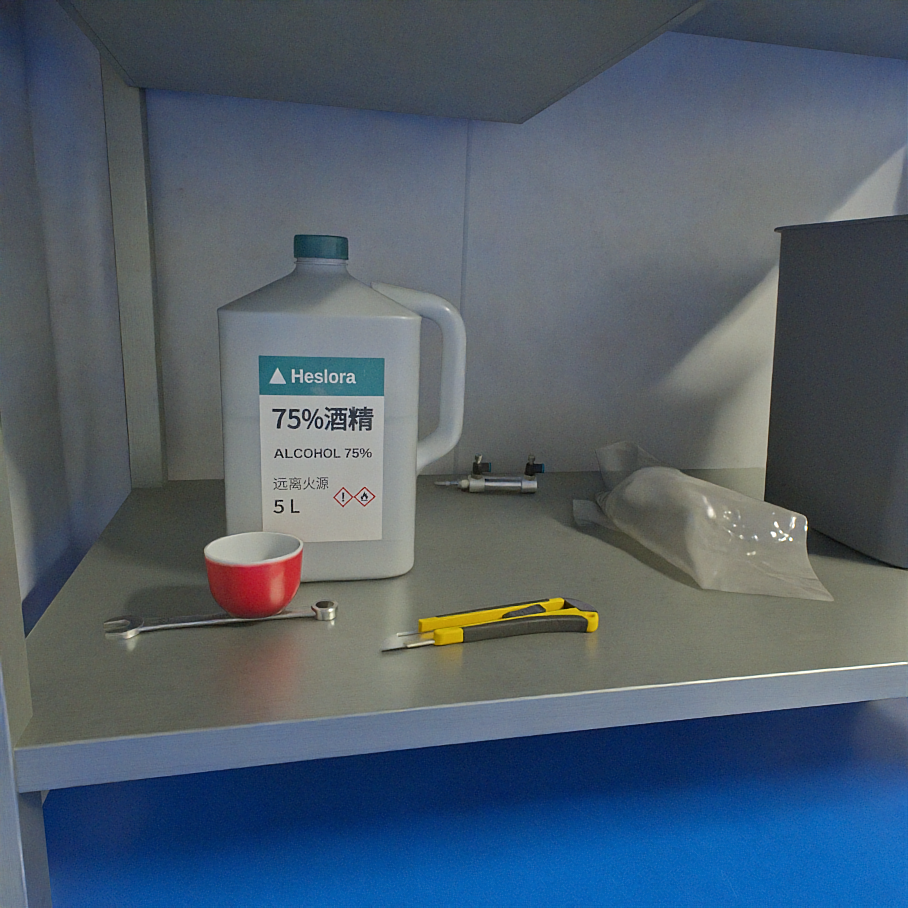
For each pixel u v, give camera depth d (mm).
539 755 758
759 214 1037
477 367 997
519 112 812
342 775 716
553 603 586
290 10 529
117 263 820
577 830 657
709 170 1004
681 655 534
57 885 579
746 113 996
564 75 663
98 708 442
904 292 682
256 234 893
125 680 472
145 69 705
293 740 441
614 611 601
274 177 882
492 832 650
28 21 758
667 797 704
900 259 684
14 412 702
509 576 663
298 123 874
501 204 951
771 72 990
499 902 578
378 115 892
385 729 453
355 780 709
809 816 688
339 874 598
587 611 573
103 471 915
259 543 586
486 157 933
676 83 965
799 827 673
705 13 874
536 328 1003
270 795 685
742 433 1118
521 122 862
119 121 787
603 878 605
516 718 473
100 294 869
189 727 427
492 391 1011
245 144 867
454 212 940
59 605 572
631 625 577
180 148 852
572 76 665
